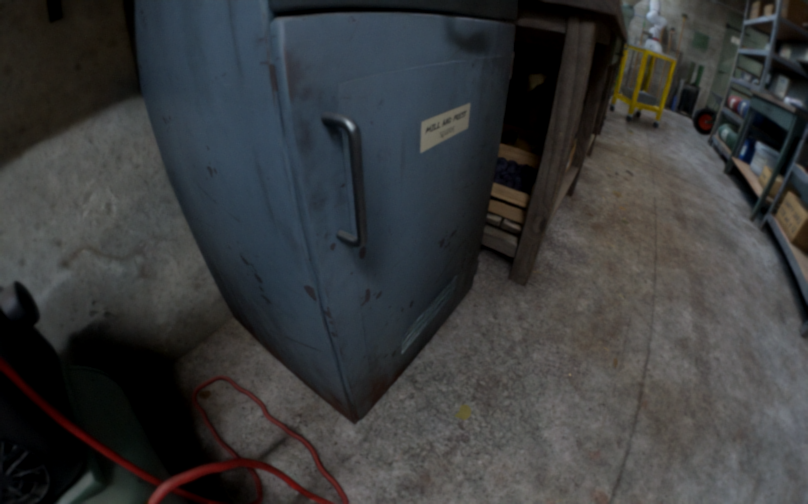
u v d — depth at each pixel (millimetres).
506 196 917
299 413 649
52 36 245
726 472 437
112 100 393
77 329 461
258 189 306
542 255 1066
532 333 820
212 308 775
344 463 569
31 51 225
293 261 343
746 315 806
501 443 600
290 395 681
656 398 637
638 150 2015
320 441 603
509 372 733
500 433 618
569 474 531
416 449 597
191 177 440
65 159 358
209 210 458
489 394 691
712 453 487
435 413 659
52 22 232
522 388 699
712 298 885
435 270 586
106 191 449
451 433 623
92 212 437
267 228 342
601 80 1030
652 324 820
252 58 204
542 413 646
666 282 957
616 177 1594
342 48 223
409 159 368
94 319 494
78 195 402
